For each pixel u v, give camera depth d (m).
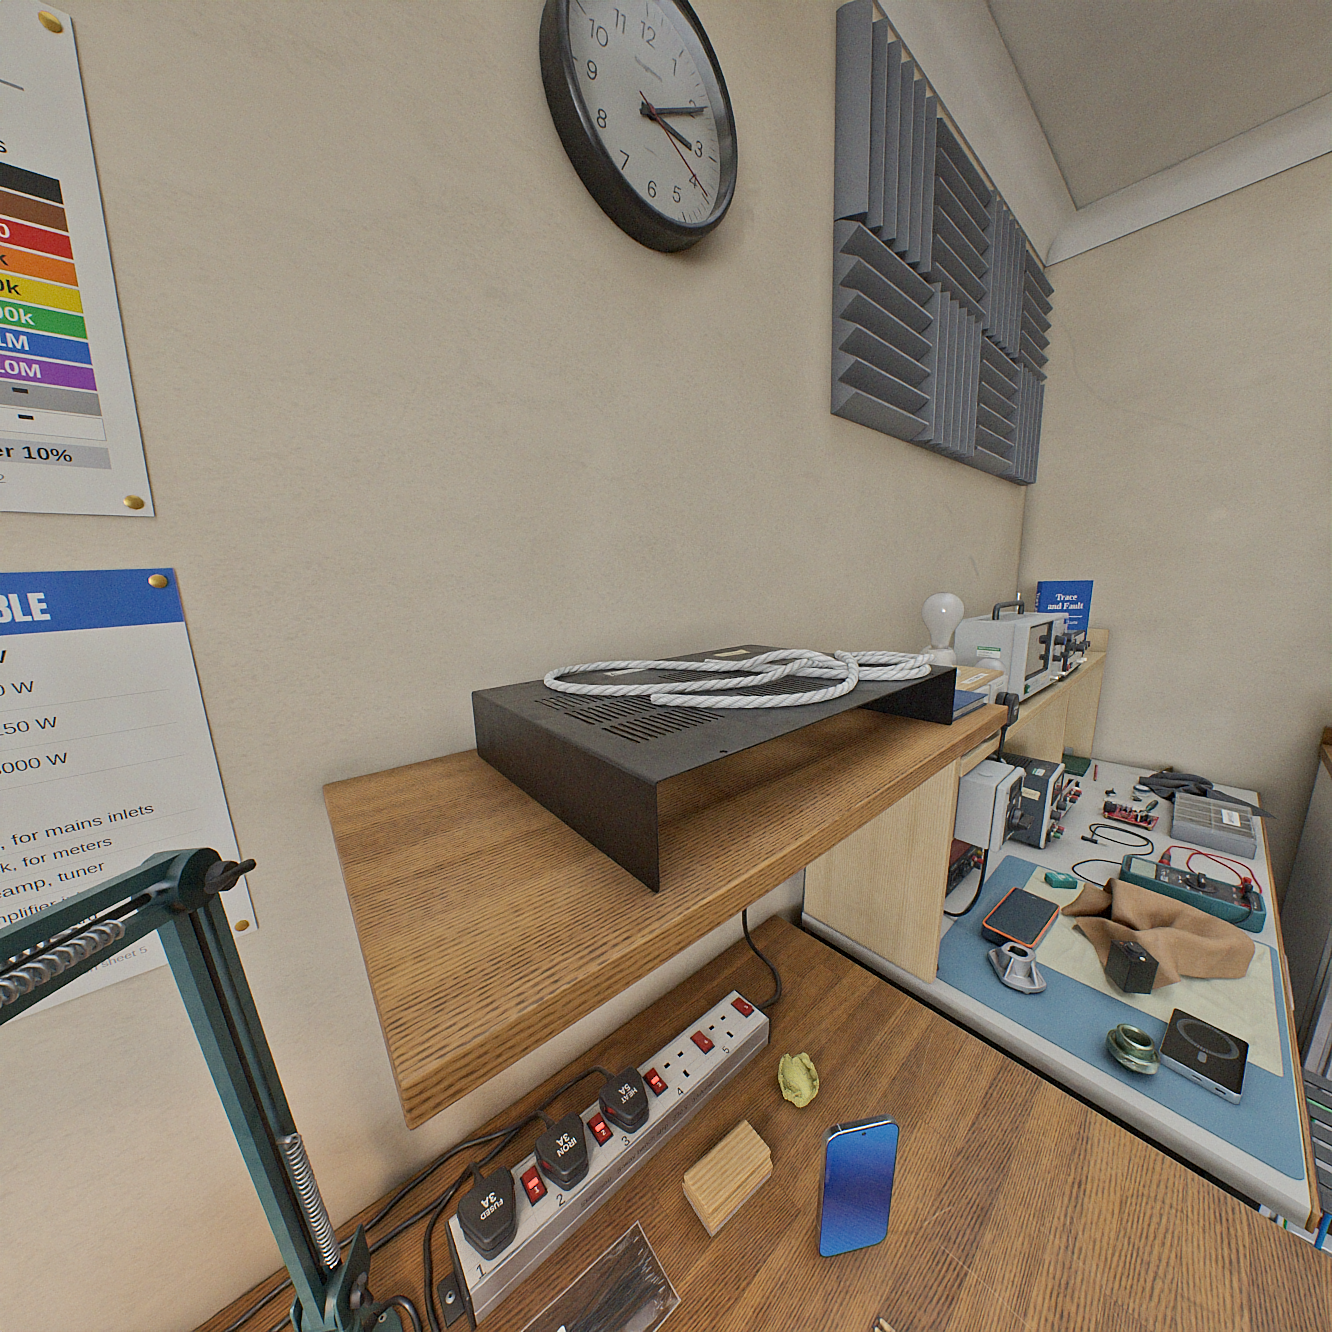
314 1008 0.415
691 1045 0.583
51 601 0.290
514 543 0.482
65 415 0.284
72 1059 0.320
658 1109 0.510
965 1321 0.373
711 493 0.645
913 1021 0.644
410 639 0.431
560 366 0.488
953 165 0.887
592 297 0.500
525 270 0.452
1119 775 1.374
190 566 0.331
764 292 0.663
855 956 0.795
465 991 0.189
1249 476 1.186
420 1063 0.159
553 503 0.503
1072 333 1.413
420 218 0.392
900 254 0.824
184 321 0.313
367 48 0.353
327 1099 0.430
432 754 0.456
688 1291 0.398
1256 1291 0.377
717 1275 0.407
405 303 0.394
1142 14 0.825
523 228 0.446
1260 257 1.119
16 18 0.252
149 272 0.299
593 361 0.510
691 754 0.268
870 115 0.728
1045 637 0.941
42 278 0.271
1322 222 1.043
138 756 0.324
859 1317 0.378
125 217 0.289
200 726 0.344
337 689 0.399
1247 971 0.684
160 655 0.326
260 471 0.349
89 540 0.299
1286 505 1.146
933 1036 0.620
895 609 1.036
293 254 0.344
